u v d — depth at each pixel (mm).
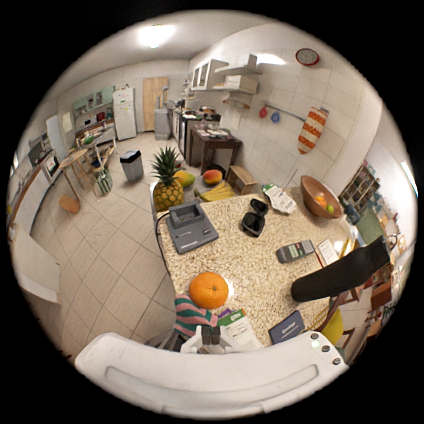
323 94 370
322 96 391
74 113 1402
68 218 1147
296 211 443
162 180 363
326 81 255
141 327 711
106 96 1696
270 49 373
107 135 2647
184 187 617
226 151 1939
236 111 1378
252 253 308
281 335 164
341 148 481
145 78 1822
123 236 1240
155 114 2460
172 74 2250
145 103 2539
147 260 1140
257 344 159
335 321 425
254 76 824
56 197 1288
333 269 145
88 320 523
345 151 460
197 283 190
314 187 515
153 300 911
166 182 367
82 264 881
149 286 985
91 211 1335
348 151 436
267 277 270
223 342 78
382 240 56
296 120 735
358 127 267
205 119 1716
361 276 79
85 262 911
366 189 1822
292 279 269
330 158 600
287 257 283
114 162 2164
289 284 260
